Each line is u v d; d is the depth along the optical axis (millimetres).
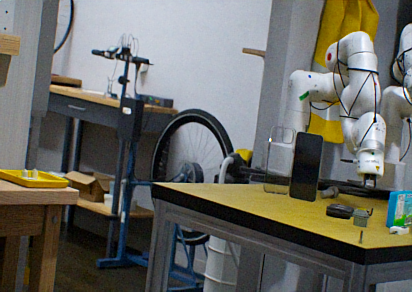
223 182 4068
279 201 2377
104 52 5479
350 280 1928
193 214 2240
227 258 4276
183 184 2389
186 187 2342
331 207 2260
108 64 5917
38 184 2065
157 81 5599
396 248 1987
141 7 5721
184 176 4874
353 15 3315
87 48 6067
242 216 2120
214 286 4307
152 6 5653
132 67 5759
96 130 5975
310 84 2768
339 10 3266
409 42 2557
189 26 5429
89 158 6013
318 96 2797
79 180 5486
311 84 2770
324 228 2057
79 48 6125
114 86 5869
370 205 2619
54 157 6267
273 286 3370
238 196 2339
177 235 4898
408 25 2628
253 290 3305
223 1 5250
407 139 3463
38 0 2274
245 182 4252
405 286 3628
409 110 2839
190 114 4932
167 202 2303
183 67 5451
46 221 2104
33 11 2267
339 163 3594
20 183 2059
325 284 2934
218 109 5247
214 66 5280
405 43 2573
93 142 5992
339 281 3713
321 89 2791
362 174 2439
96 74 5995
